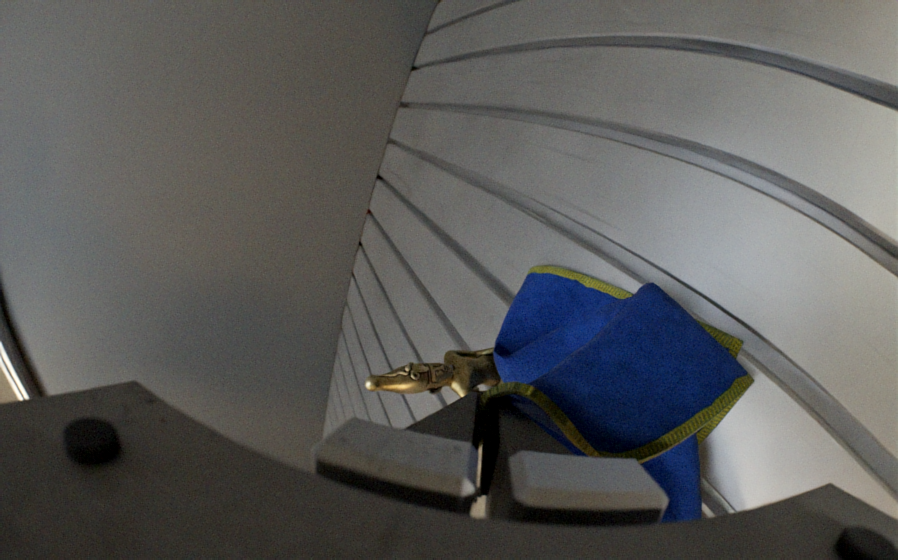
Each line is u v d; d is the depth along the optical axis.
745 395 0.081
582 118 0.158
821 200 0.060
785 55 0.059
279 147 0.376
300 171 0.407
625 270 0.134
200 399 0.502
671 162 0.114
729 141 0.090
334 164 0.425
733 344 0.087
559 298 0.155
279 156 0.383
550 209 0.177
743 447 0.077
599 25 0.142
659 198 0.120
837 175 0.052
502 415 0.069
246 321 0.479
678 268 0.111
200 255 0.391
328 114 0.384
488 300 0.217
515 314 0.159
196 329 0.438
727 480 0.078
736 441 0.080
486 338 0.215
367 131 0.421
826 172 0.056
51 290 0.254
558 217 0.184
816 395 0.061
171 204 0.335
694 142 0.104
